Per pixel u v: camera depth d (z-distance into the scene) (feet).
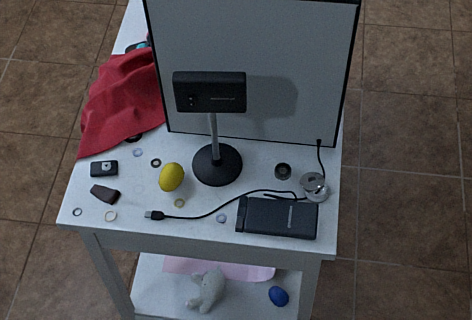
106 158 3.945
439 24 8.056
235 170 3.830
